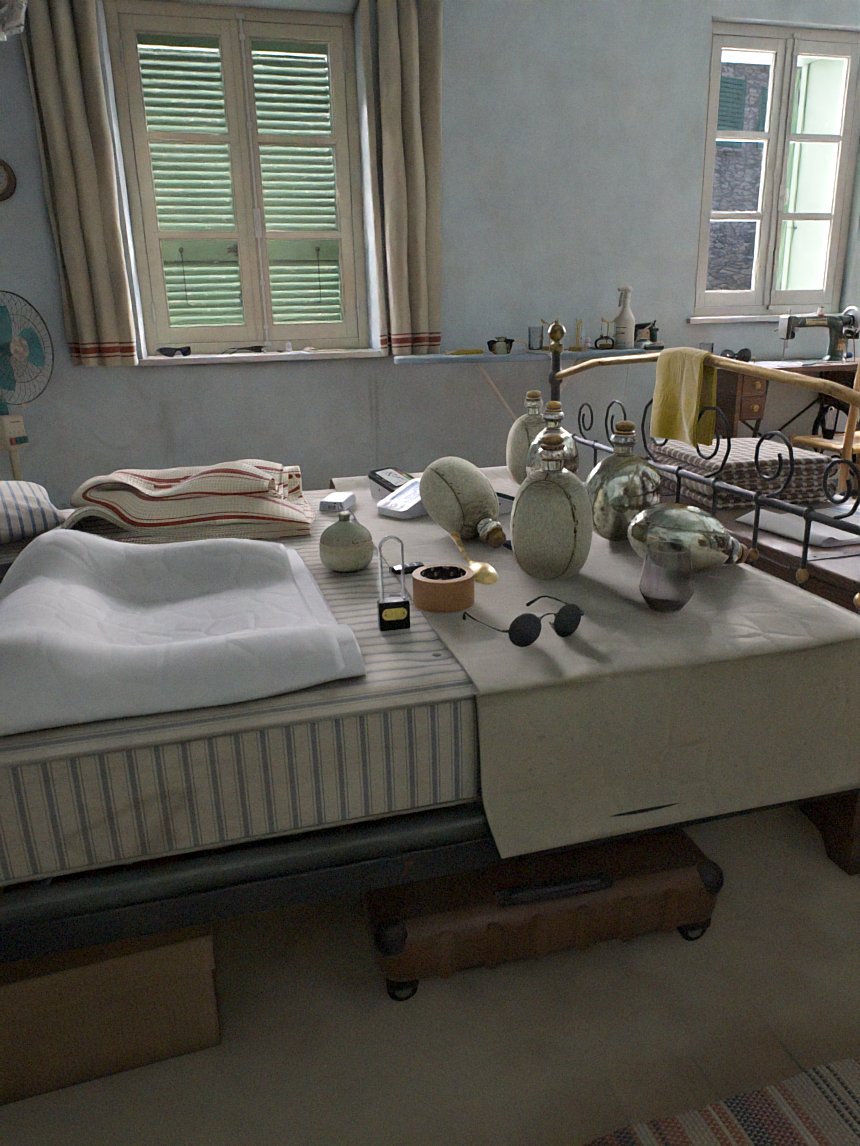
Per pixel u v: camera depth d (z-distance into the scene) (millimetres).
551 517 1341
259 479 1766
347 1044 1189
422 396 3693
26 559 1314
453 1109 1088
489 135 3452
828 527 1742
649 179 3687
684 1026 1205
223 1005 1262
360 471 3715
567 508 1341
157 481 1971
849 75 3860
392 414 3680
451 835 1051
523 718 1032
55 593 1214
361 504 2011
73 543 1346
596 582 1390
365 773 1012
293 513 1745
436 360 3307
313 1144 1047
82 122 2922
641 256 3779
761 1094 1095
